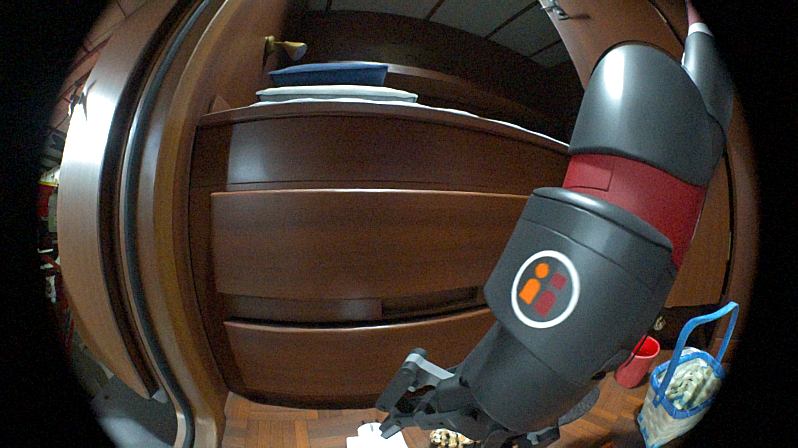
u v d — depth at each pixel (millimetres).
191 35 125
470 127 346
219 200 241
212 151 251
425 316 495
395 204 302
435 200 316
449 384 96
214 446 90
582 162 69
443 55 1148
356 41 1015
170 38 102
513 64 1301
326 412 270
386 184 320
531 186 388
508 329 54
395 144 322
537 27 945
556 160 412
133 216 118
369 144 313
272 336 259
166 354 126
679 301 145
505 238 347
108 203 95
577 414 167
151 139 128
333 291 282
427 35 1123
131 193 112
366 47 1030
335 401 298
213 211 239
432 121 330
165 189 163
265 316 275
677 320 192
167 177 165
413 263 309
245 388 254
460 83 961
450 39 1165
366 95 424
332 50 983
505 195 349
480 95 1047
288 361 263
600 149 55
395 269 303
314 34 950
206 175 250
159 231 150
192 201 243
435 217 316
